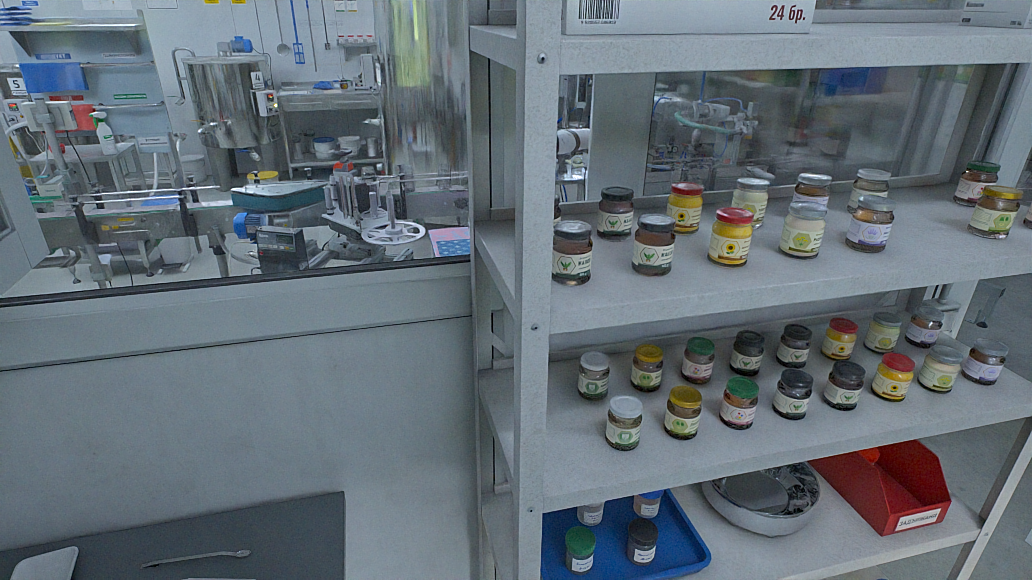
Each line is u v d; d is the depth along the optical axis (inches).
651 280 30.70
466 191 125.83
